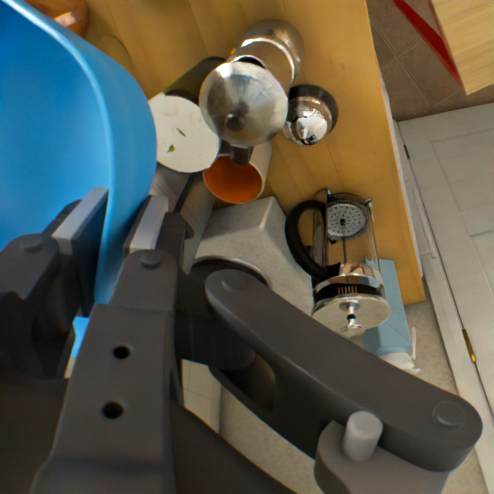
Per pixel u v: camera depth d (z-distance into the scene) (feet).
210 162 0.882
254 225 1.359
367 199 1.720
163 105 0.721
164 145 0.793
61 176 0.233
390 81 4.440
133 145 0.193
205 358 0.164
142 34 0.884
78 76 0.221
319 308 1.139
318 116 1.197
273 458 1.651
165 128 0.762
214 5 0.928
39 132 0.213
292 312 0.179
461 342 2.314
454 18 1.241
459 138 4.473
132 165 0.188
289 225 1.182
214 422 1.756
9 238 0.186
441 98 4.812
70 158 0.236
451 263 2.942
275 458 1.652
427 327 2.478
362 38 1.173
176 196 0.970
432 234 3.321
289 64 0.915
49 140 0.220
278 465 1.612
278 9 1.015
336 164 1.526
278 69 0.788
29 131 0.205
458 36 1.297
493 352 2.255
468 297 2.657
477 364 2.197
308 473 1.585
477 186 3.734
